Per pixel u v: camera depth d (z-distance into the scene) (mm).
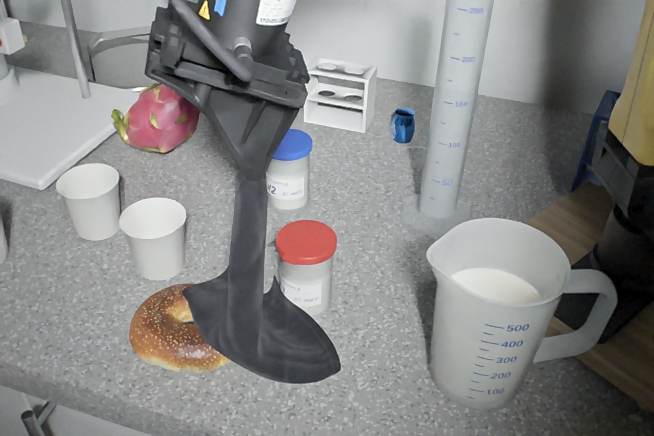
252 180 477
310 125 849
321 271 562
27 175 707
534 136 843
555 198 737
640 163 489
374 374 536
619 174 519
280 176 673
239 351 496
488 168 781
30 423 586
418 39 962
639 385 506
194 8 424
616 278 582
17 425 700
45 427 679
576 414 509
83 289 603
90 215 631
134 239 577
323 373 526
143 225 625
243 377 530
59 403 547
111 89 868
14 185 729
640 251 552
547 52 914
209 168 765
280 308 585
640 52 468
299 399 515
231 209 705
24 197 712
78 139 767
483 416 506
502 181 760
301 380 517
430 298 607
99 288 605
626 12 849
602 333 535
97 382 521
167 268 606
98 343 553
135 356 544
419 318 587
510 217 707
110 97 850
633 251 555
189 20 337
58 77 892
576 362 551
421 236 677
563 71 923
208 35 340
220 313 532
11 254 638
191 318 569
